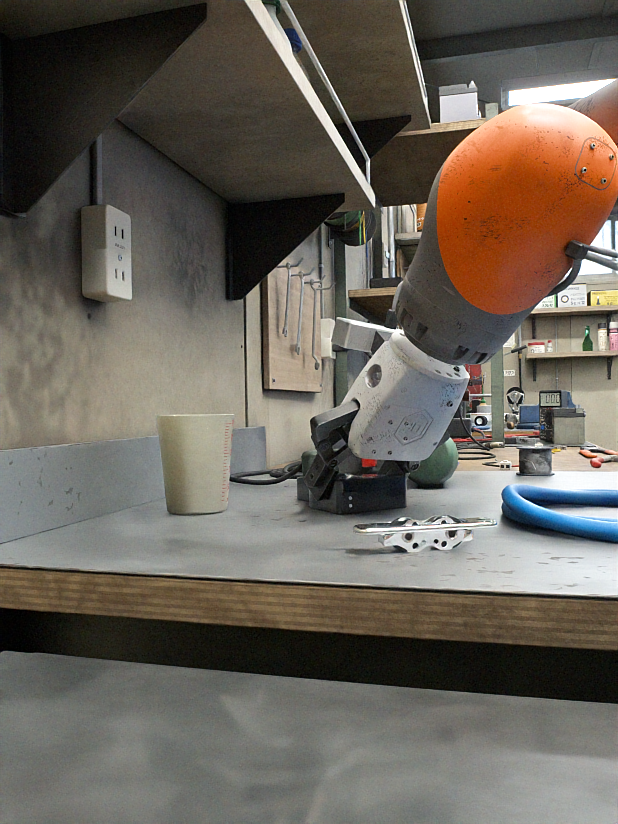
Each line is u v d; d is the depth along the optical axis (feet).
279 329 3.895
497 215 1.611
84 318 2.139
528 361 18.103
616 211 1.993
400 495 2.179
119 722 1.027
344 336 2.098
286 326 3.855
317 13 3.567
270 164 2.767
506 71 12.099
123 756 0.924
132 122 2.329
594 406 17.688
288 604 1.298
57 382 2.001
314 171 2.859
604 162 1.557
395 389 1.914
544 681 1.347
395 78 4.306
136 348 2.449
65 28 1.736
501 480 2.929
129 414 2.396
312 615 1.286
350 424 2.103
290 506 2.270
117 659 1.596
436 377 1.909
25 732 0.995
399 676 1.423
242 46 1.848
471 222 1.650
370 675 1.439
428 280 1.791
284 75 2.018
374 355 1.989
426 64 11.167
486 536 1.691
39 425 1.919
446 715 1.034
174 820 0.776
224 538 1.727
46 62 1.757
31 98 1.770
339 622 1.273
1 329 1.773
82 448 2.033
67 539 1.742
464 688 1.388
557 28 10.489
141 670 1.235
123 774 0.877
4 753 0.933
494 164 1.583
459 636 1.216
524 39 10.621
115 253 2.145
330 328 4.949
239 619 1.325
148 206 2.546
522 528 1.790
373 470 2.776
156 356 2.594
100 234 2.102
